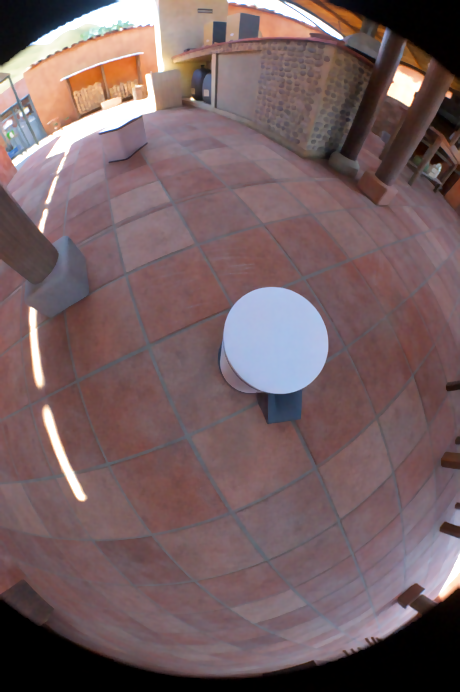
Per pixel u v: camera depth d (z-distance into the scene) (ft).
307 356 0.908
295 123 2.525
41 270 1.352
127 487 1.404
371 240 2.434
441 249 2.768
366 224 2.553
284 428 1.646
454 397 1.689
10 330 1.795
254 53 1.316
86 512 1.233
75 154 3.521
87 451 1.479
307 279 2.108
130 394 1.688
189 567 1.100
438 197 4.539
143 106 5.772
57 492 1.256
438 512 0.999
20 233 0.940
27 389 1.603
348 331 1.944
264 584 0.991
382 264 2.292
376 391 1.751
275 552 1.193
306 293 2.057
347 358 1.853
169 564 1.099
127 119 2.368
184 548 1.204
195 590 0.940
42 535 0.923
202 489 1.453
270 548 1.217
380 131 6.891
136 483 1.427
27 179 3.405
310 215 2.473
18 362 1.678
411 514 1.148
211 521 1.344
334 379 1.787
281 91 2.000
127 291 1.994
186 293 2.000
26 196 2.913
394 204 3.008
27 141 5.999
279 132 3.065
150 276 2.052
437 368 1.838
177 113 4.468
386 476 1.431
